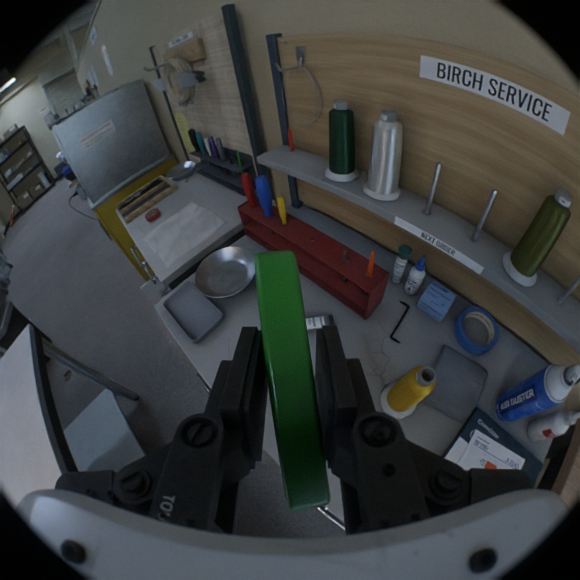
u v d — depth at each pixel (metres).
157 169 1.262
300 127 0.514
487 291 0.420
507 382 0.380
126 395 1.246
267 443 0.391
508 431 0.326
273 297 0.080
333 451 0.060
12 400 0.483
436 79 0.248
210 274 0.609
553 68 0.119
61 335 1.679
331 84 0.378
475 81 0.209
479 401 0.375
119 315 1.728
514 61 0.159
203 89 0.641
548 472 0.337
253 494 1.002
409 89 0.291
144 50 0.733
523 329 0.385
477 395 0.378
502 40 0.148
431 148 0.339
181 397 1.332
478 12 0.137
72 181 1.398
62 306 1.879
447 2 0.154
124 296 1.835
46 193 4.348
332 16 0.286
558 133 0.163
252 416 0.063
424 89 0.274
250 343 0.082
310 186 0.636
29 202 4.082
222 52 0.471
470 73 0.205
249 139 0.676
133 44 0.745
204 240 0.764
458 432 0.350
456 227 0.358
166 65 0.572
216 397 0.070
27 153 3.418
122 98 0.886
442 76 0.238
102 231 2.484
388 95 0.324
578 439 0.259
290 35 0.370
